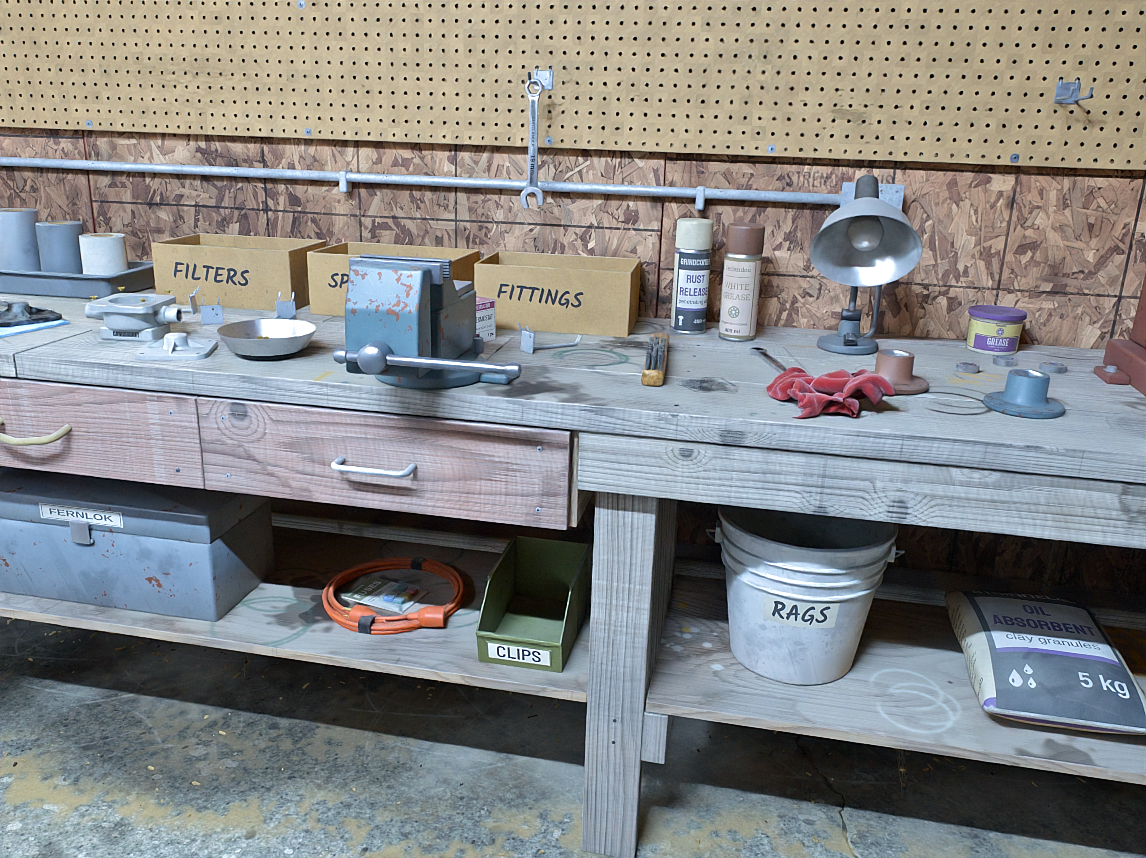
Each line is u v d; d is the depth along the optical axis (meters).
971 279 1.730
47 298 1.871
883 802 1.717
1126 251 1.665
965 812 1.699
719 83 1.695
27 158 2.021
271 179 1.948
